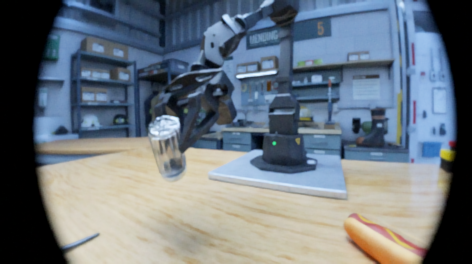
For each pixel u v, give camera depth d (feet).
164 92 1.126
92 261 0.645
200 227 0.947
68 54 8.091
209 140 9.338
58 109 7.804
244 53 10.797
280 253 0.751
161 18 13.690
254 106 10.524
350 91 8.485
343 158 7.587
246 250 0.776
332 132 6.877
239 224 0.973
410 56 7.376
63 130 6.898
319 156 2.208
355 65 8.055
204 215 1.066
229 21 1.291
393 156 6.226
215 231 0.914
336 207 1.106
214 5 12.066
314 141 7.272
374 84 7.989
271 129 1.963
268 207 1.148
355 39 8.230
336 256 0.706
